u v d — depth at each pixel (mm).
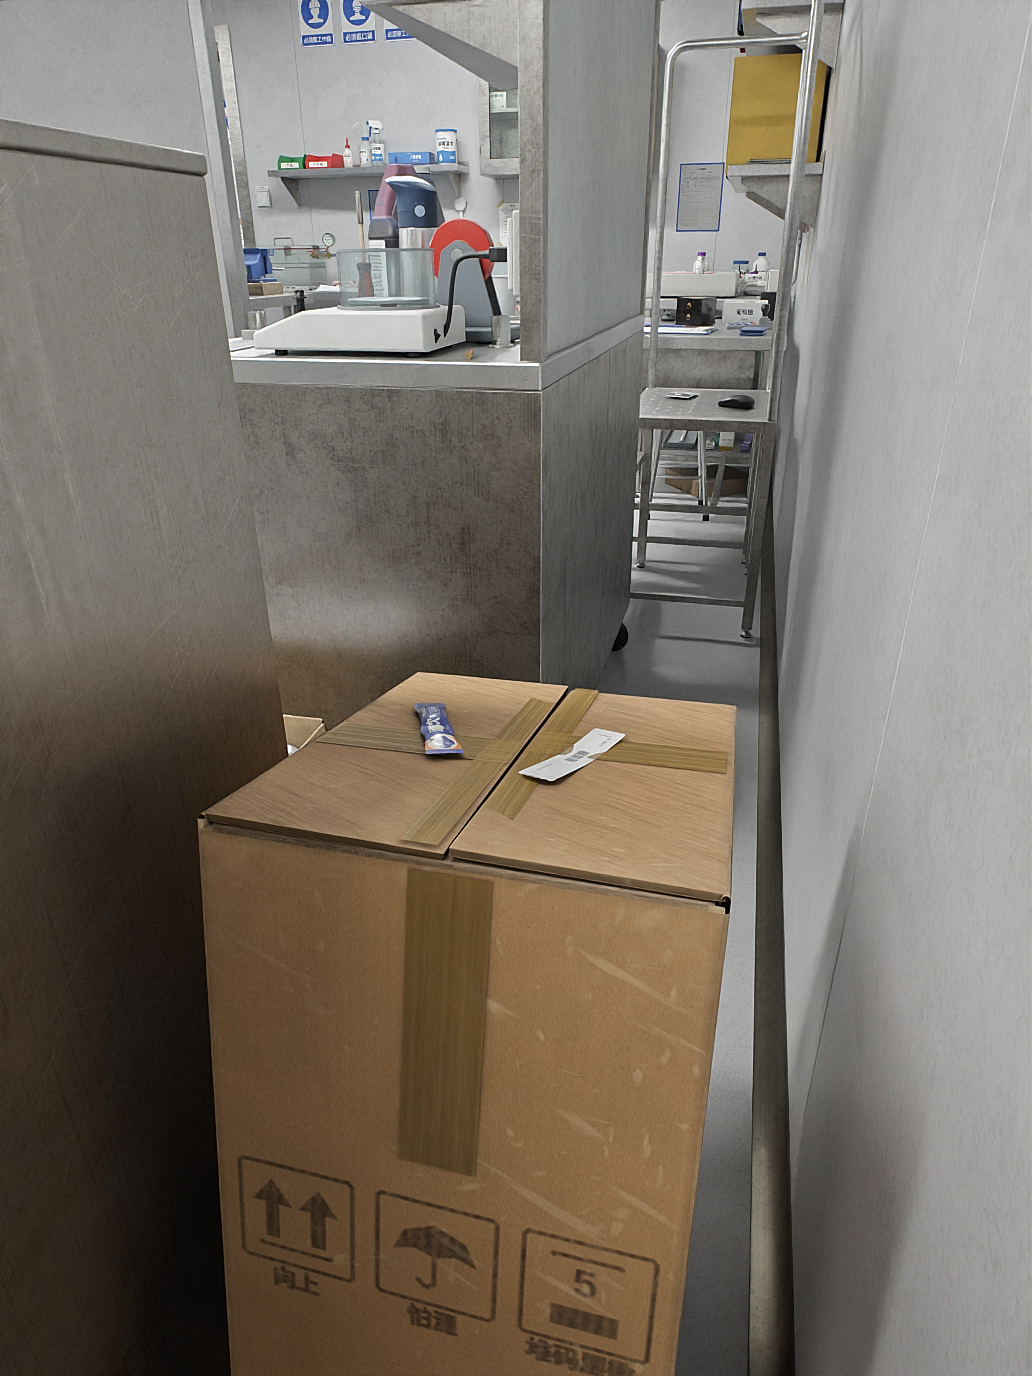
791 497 2365
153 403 497
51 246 414
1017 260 482
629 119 1598
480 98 4294
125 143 451
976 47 644
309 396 1202
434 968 477
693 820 513
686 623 2565
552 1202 496
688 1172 469
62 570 442
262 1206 554
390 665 1361
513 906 455
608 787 558
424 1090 500
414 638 1329
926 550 634
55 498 433
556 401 1213
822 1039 865
